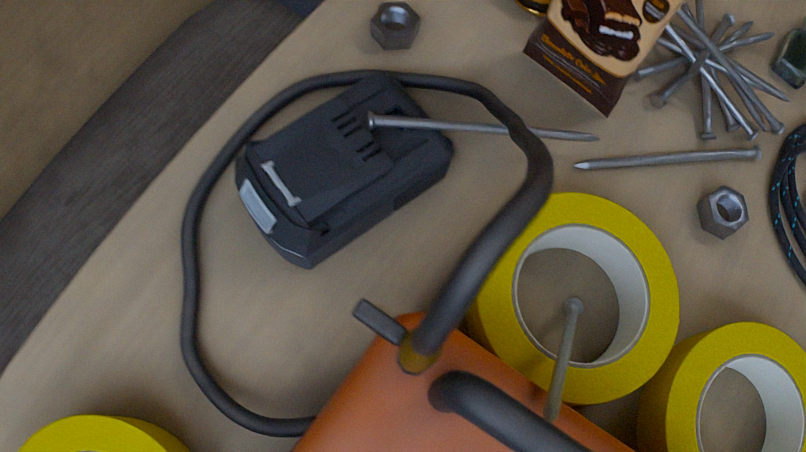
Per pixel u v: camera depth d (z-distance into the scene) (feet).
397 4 1.286
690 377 0.981
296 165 1.044
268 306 1.116
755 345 1.004
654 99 1.282
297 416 1.055
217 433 1.037
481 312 1.003
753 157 1.265
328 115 1.079
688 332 1.135
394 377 0.799
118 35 1.989
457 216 1.190
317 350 1.094
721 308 1.154
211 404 1.053
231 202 1.177
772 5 1.443
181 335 1.058
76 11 1.736
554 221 1.061
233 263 1.138
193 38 2.220
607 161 1.222
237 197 1.181
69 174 2.018
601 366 0.982
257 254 1.146
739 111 1.255
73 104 1.991
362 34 1.318
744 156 1.249
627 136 1.269
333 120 1.101
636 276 1.056
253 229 1.162
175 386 1.059
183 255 1.108
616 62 1.094
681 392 0.972
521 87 1.293
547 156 0.688
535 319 1.131
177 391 1.056
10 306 1.854
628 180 1.235
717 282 1.171
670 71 1.335
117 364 1.065
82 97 2.011
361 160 1.053
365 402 0.789
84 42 1.857
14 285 1.878
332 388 1.074
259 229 1.113
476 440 0.775
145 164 2.043
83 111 2.050
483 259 0.518
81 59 1.894
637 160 1.227
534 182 0.578
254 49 2.212
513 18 1.355
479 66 1.305
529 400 0.802
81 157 2.041
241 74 2.174
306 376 1.078
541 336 1.121
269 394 1.064
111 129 2.081
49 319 1.083
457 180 1.214
